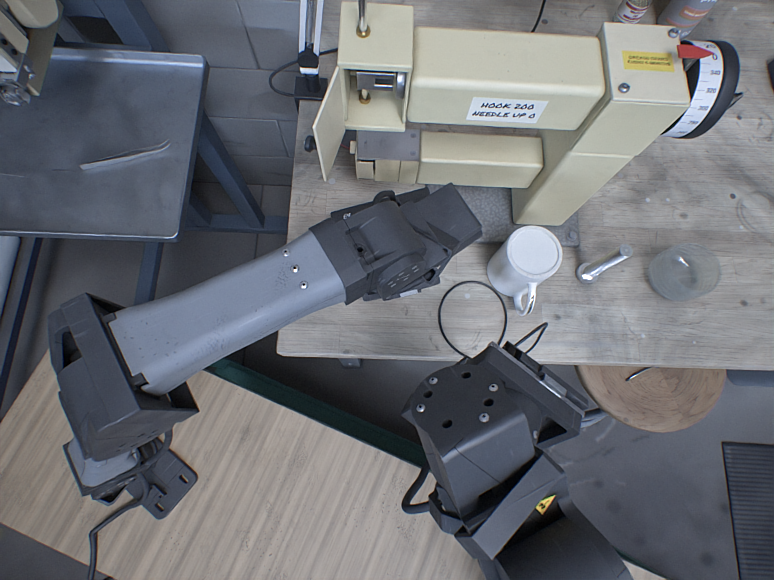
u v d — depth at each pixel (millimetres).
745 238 704
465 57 404
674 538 1424
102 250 1583
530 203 606
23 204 682
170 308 293
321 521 624
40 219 677
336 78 376
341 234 332
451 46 406
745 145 751
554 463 254
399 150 545
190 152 697
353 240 345
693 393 928
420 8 794
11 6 529
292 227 672
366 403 1488
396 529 626
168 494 615
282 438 651
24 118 721
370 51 379
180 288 1560
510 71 402
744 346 657
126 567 598
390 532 625
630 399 918
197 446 642
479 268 669
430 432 247
